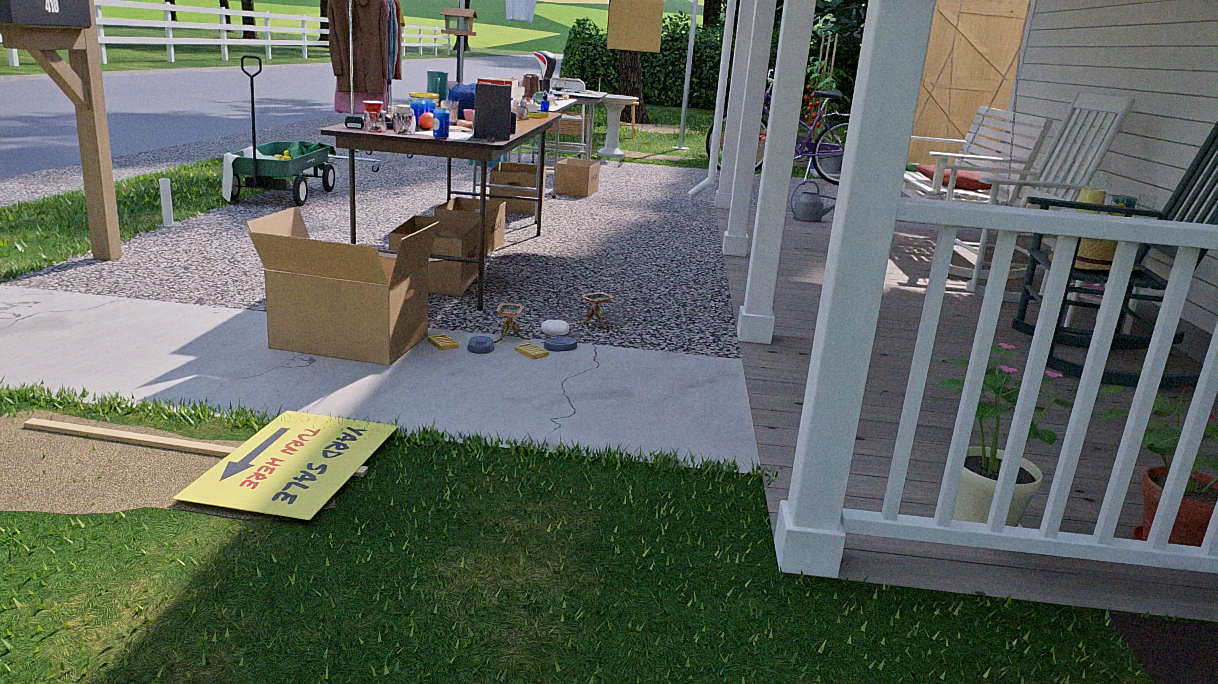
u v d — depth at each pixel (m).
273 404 2.743
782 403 3.076
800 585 2.024
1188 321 4.046
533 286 4.266
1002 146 5.678
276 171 5.458
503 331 3.479
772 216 3.536
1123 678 1.797
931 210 1.799
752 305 3.663
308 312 3.120
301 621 1.768
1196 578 2.186
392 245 3.950
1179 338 3.898
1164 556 2.021
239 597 1.825
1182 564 2.024
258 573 1.899
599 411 2.887
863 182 1.777
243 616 1.768
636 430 2.767
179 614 1.760
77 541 1.970
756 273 3.617
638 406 2.952
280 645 1.696
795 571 2.064
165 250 4.373
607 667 1.708
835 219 1.884
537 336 3.560
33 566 1.871
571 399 2.965
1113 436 3.023
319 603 1.827
